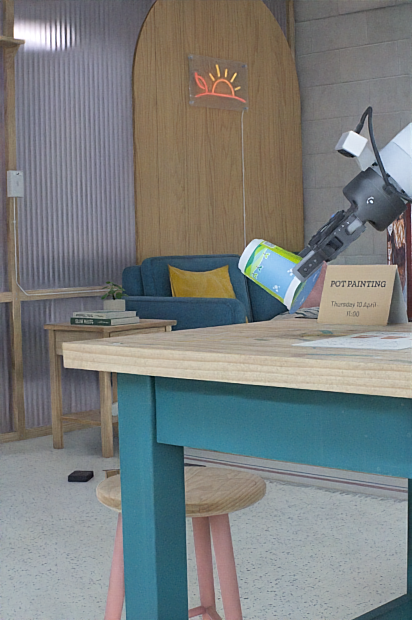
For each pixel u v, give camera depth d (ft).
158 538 4.766
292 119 20.891
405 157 4.348
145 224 18.095
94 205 25.648
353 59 20.329
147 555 4.783
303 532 10.867
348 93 20.473
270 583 9.224
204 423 4.532
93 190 25.637
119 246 25.148
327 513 11.611
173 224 18.581
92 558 10.120
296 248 21.089
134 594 4.863
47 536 10.938
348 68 20.425
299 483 13.091
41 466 14.559
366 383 3.722
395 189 4.375
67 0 21.652
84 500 12.520
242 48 19.757
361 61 20.208
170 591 4.832
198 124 18.958
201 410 4.539
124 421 4.822
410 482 6.637
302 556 10.013
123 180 24.906
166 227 18.460
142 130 17.972
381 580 9.183
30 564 9.942
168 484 4.803
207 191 19.181
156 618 4.779
